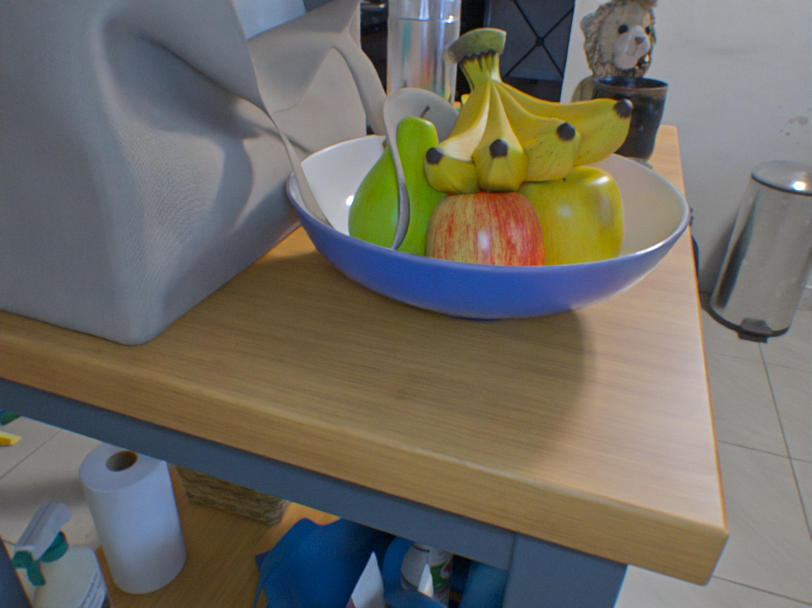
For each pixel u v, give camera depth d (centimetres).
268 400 34.4
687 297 46.4
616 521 29.2
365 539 90.0
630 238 44.0
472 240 34.9
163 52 39.5
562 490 29.6
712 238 227.6
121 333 37.7
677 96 209.6
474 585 77.1
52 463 149.5
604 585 35.7
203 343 39.1
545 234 39.2
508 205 35.4
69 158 34.3
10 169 37.8
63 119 32.4
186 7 33.1
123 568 90.6
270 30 48.5
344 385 35.8
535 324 42.4
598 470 30.6
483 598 74.7
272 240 48.9
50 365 38.8
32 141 35.6
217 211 38.8
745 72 199.8
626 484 29.9
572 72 217.1
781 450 161.8
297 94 45.9
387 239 39.5
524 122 39.1
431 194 39.9
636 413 34.5
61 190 36.4
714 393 182.0
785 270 197.2
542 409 34.5
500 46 46.5
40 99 32.6
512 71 623.4
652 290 47.2
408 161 39.7
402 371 37.2
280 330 40.7
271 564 75.8
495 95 43.2
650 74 209.2
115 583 94.3
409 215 38.4
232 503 104.6
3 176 38.2
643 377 37.5
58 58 30.8
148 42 37.2
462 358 38.6
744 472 154.5
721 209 221.8
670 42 202.9
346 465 33.8
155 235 36.0
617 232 39.6
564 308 34.1
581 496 29.3
